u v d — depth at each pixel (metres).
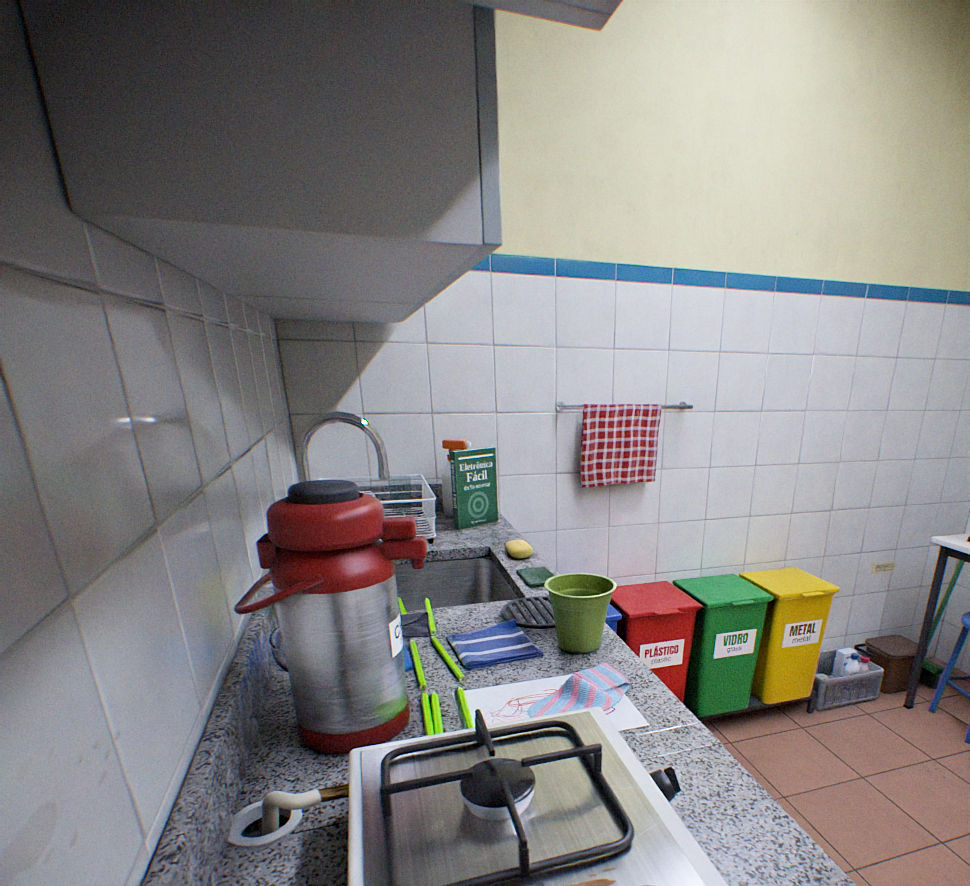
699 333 2.090
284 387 1.718
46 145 0.436
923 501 2.708
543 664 0.979
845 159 2.055
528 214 1.788
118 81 0.444
